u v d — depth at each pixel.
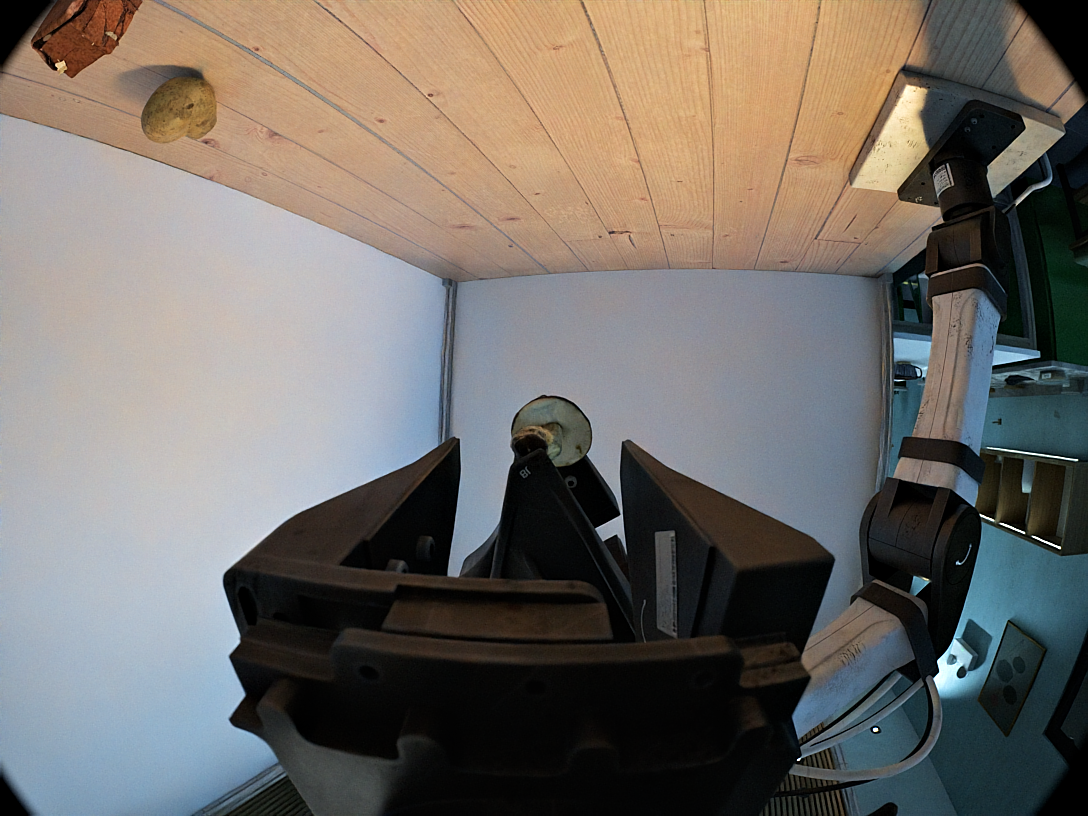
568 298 0.914
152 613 0.380
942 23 0.122
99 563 0.320
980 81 0.150
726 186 0.471
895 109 0.224
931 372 0.257
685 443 0.830
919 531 0.225
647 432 0.858
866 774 0.130
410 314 0.889
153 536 0.397
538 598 0.056
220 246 0.465
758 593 0.061
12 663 0.180
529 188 0.534
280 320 0.583
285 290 0.585
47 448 0.267
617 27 0.238
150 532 0.393
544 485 0.136
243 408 0.534
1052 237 0.815
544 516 0.139
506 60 0.286
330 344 0.687
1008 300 1.159
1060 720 0.621
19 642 0.197
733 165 0.419
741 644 0.052
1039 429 1.299
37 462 0.255
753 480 0.779
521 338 0.956
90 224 0.284
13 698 0.164
